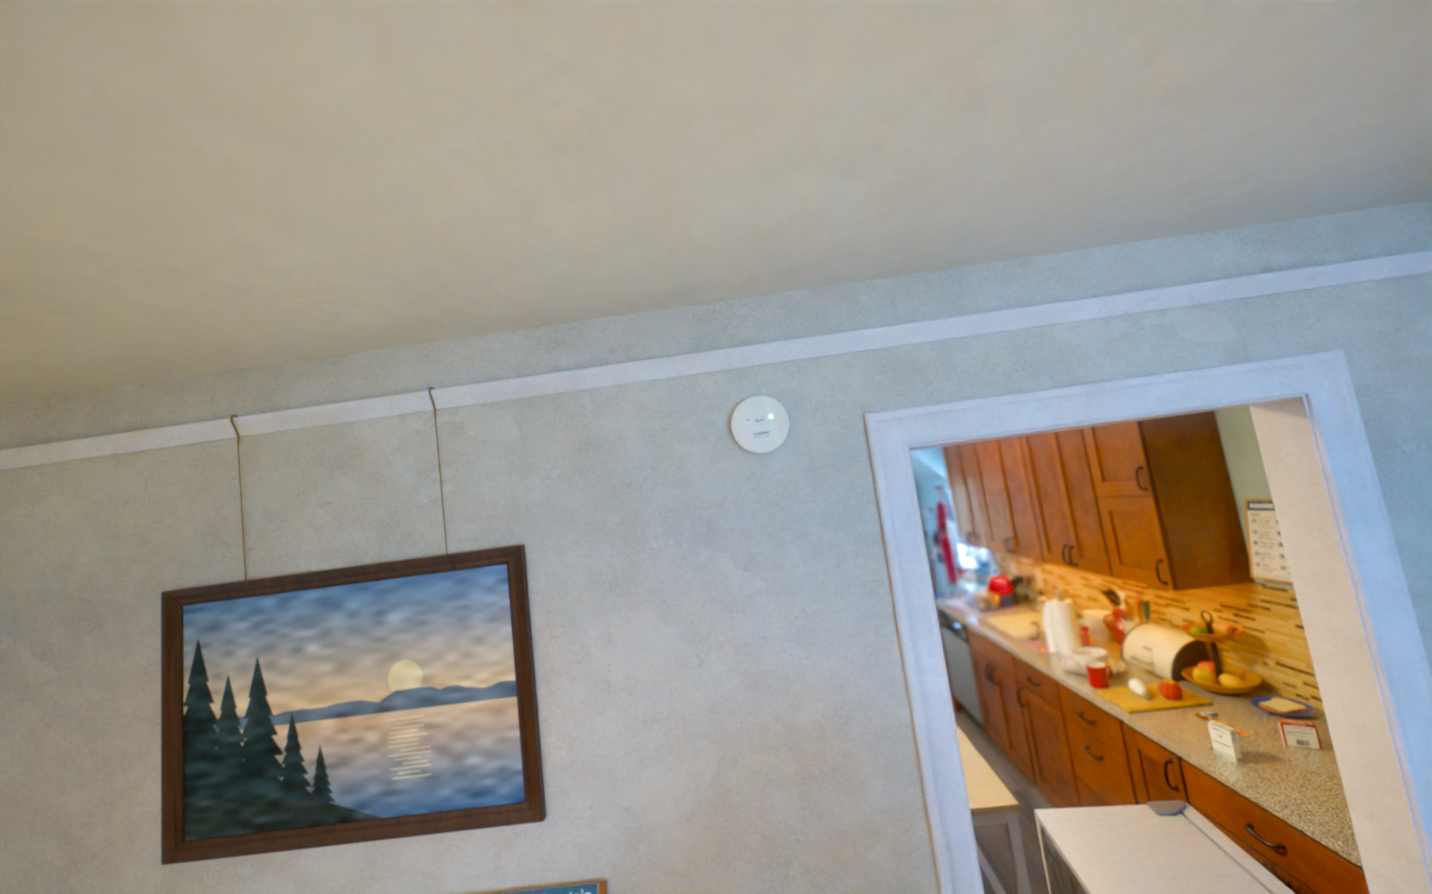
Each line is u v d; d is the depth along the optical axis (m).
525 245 0.868
